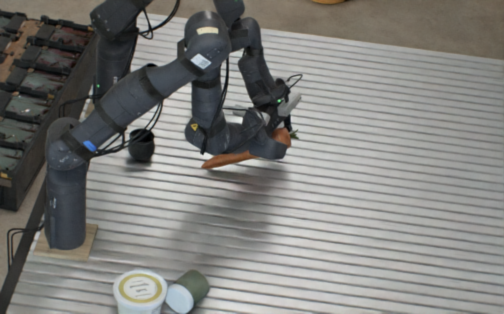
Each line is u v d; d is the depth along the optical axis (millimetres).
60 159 2939
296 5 5538
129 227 3225
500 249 3276
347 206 3368
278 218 3300
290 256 3200
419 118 3700
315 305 3060
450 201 3414
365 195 3403
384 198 3399
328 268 3166
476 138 3646
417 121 3687
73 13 5341
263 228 3264
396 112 3714
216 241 3211
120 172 3394
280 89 3314
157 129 3566
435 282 3158
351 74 3850
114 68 3483
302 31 5377
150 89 2837
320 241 3243
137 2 3296
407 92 3799
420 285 3145
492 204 3417
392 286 3134
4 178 4259
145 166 3423
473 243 3285
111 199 3305
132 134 3426
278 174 3443
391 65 3907
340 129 3631
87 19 5314
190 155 3476
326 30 5399
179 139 3531
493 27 5529
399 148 3579
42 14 5315
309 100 3726
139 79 2843
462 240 3298
